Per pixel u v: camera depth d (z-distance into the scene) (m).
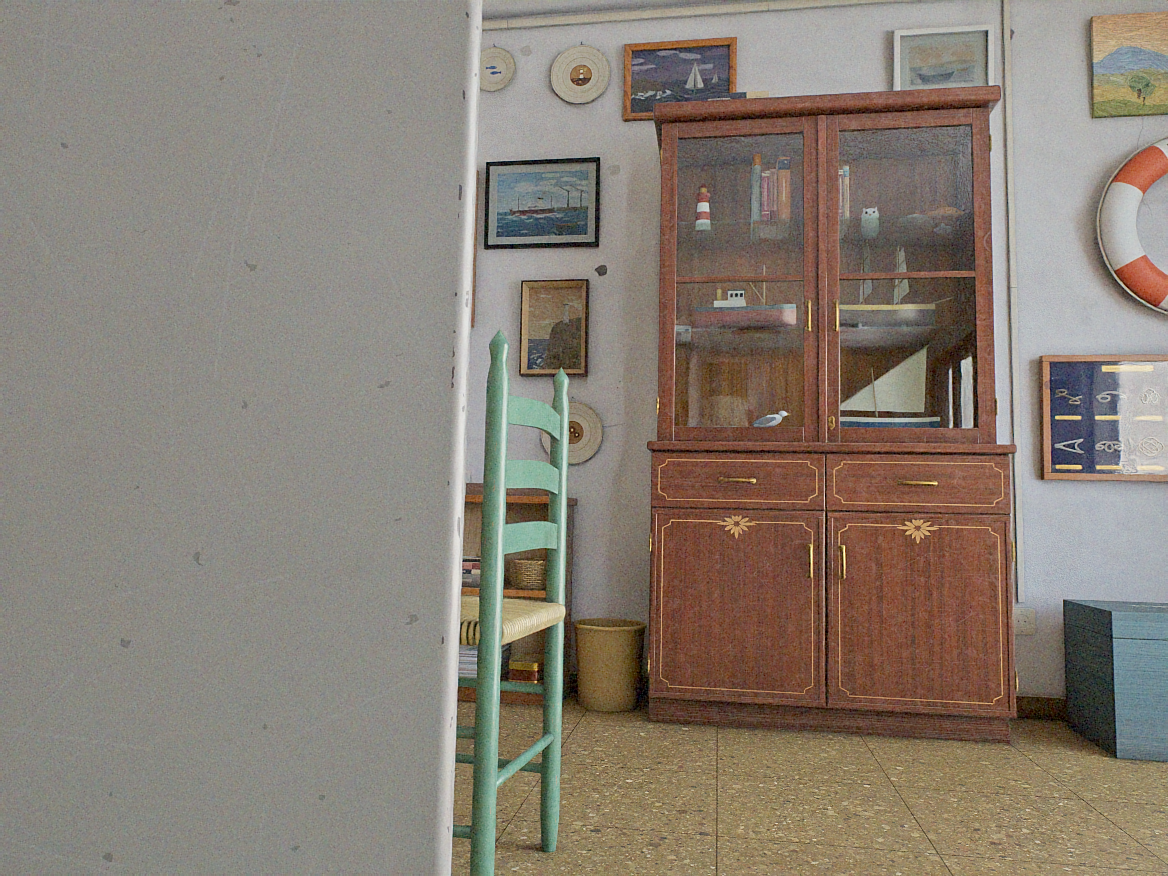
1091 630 2.390
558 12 3.134
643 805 1.773
